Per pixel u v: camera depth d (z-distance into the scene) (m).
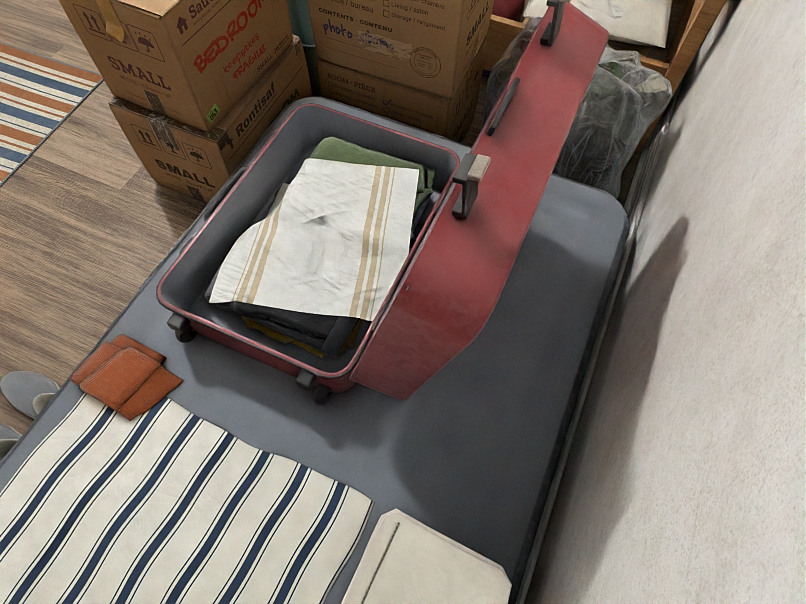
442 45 1.288
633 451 0.741
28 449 1.017
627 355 0.984
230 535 0.948
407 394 0.859
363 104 1.547
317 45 1.444
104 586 0.910
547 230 1.268
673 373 0.708
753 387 0.490
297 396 1.070
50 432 1.032
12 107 1.811
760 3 1.081
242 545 0.940
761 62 0.898
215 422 1.047
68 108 1.812
